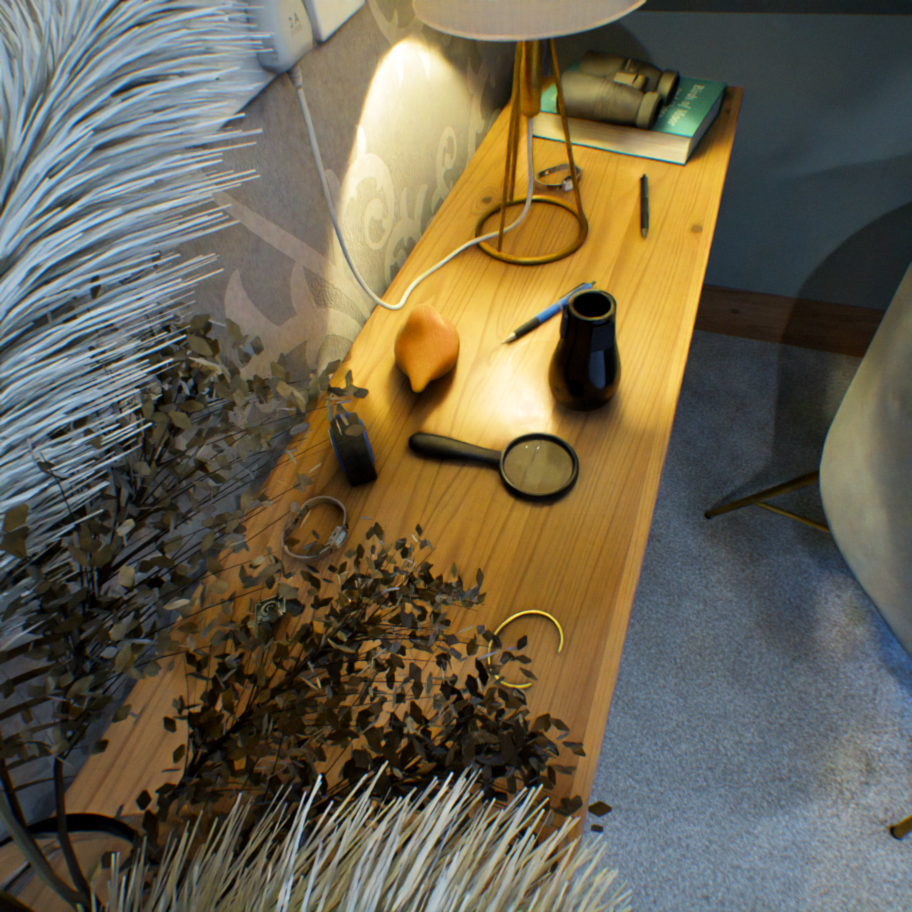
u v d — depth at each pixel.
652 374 0.586
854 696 1.020
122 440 0.166
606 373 0.520
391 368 0.627
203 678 0.212
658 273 0.670
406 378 0.616
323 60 0.525
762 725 1.009
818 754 0.977
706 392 1.432
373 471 0.532
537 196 0.767
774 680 1.048
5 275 0.131
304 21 0.443
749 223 1.298
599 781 0.986
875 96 1.042
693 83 0.831
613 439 0.546
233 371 0.177
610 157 0.818
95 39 0.143
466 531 0.507
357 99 0.588
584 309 0.514
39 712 0.409
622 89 0.748
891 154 1.102
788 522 1.217
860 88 1.040
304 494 0.546
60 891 0.096
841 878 0.884
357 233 0.649
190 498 0.181
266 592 0.493
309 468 0.562
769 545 1.193
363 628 0.240
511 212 0.766
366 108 0.607
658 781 0.978
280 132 0.495
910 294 0.627
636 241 0.707
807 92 1.072
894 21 0.957
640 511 0.501
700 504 1.261
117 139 0.148
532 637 0.449
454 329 0.592
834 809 0.932
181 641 0.476
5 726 0.387
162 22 0.135
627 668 1.085
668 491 1.287
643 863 0.917
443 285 0.696
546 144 0.854
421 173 0.761
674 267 0.673
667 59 1.107
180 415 0.150
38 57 0.139
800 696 1.029
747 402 1.403
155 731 0.437
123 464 0.155
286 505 0.541
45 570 0.147
